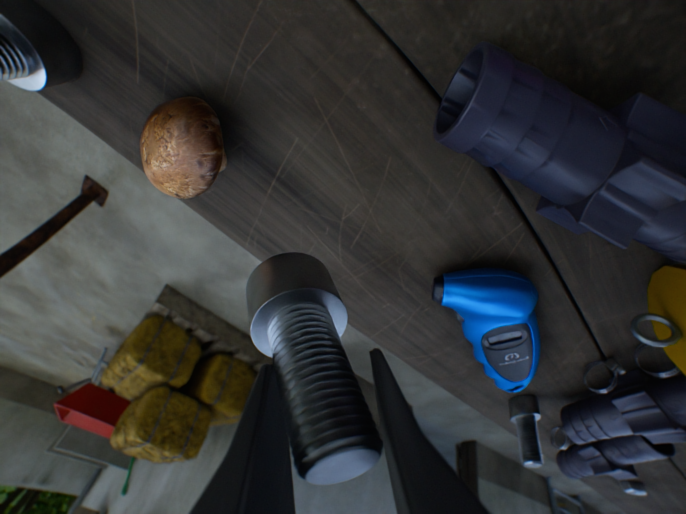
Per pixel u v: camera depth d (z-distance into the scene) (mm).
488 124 89
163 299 1695
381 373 78
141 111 146
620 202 95
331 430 63
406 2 102
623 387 236
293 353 81
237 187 173
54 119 1096
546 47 103
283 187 169
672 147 92
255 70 127
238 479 57
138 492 2654
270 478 68
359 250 192
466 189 153
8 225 1624
